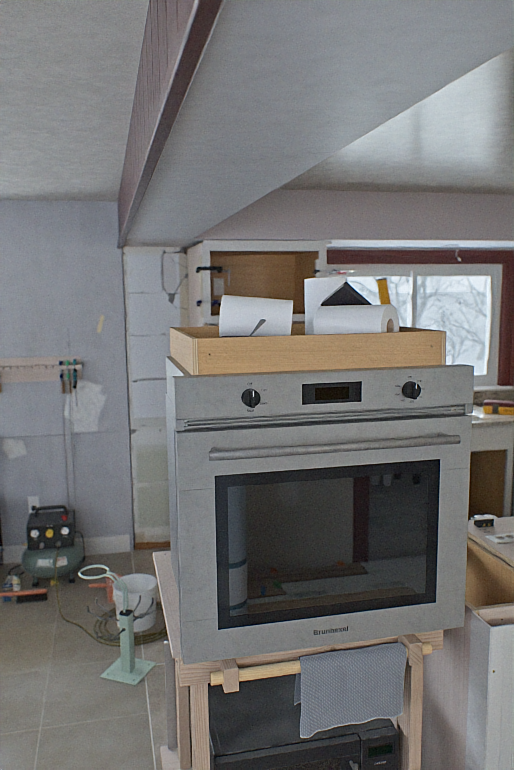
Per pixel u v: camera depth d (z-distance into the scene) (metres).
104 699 2.978
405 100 1.056
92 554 4.615
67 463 4.501
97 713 2.880
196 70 0.901
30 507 4.483
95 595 4.001
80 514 4.571
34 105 2.085
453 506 1.678
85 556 4.594
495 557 2.299
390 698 1.747
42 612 3.796
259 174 1.714
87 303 4.379
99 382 4.470
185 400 1.486
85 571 4.347
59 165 3.072
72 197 4.110
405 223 4.071
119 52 1.633
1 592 3.895
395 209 4.044
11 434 4.392
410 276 4.962
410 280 4.967
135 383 4.524
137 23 1.457
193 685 1.746
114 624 3.650
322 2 0.692
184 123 1.185
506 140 2.656
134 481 4.621
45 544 4.072
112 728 2.780
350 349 1.614
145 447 4.603
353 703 1.729
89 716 2.860
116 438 4.550
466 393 1.640
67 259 4.312
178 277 4.486
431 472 1.649
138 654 3.345
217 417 1.514
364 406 1.584
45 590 3.930
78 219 4.291
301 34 0.778
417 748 1.923
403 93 1.018
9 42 1.559
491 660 1.843
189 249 4.370
